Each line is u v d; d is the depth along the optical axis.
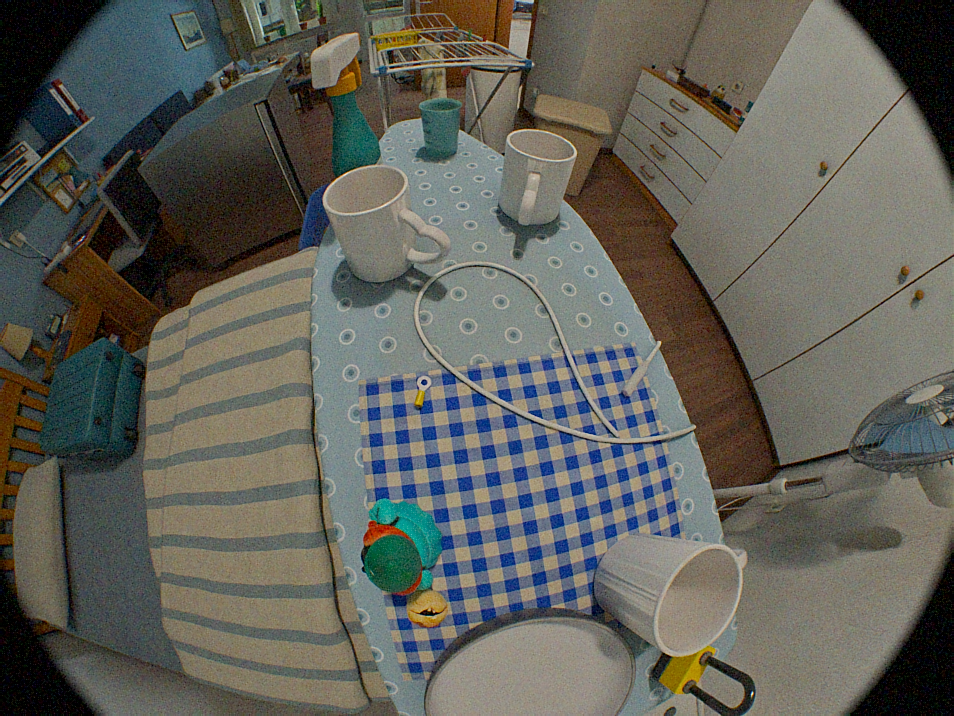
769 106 0.573
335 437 0.252
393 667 0.173
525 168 0.286
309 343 0.669
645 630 0.124
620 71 1.297
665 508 0.234
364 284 0.315
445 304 0.308
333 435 0.252
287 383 0.606
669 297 1.433
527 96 2.045
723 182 1.022
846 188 0.429
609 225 1.620
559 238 0.353
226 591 0.415
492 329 0.299
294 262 0.748
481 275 0.324
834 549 0.315
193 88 1.612
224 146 0.819
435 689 0.150
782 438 0.996
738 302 1.182
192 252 1.482
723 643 0.166
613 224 1.627
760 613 0.333
